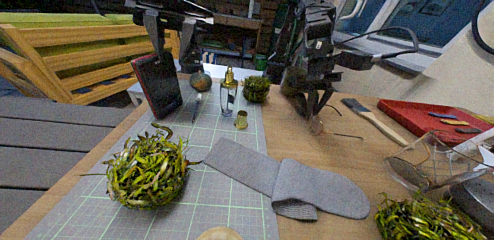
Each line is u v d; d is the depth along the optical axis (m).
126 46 1.168
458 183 0.227
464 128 0.435
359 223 0.196
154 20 0.217
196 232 0.164
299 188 0.205
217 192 0.201
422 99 0.871
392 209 0.191
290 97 0.467
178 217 0.173
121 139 0.250
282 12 2.361
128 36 1.148
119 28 1.066
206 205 0.187
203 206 0.185
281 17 2.404
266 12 2.795
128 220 0.164
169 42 1.550
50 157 0.364
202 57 1.920
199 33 0.275
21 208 0.279
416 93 0.903
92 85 1.124
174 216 0.173
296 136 0.320
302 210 0.192
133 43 1.227
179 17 0.243
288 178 0.214
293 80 0.292
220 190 0.204
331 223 0.191
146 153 0.173
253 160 0.248
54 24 0.799
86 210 0.167
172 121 0.303
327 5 0.311
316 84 0.343
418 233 0.150
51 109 0.495
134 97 0.609
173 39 1.541
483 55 0.670
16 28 0.652
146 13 0.222
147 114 0.310
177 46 1.611
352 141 0.331
